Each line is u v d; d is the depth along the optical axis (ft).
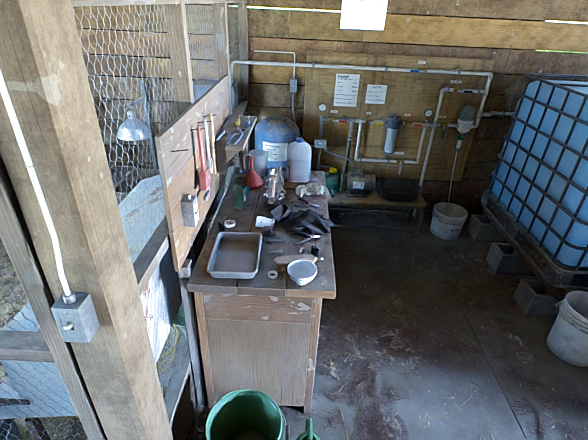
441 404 6.622
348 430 6.152
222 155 5.855
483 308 8.787
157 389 3.793
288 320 5.262
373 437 6.069
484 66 10.060
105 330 2.879
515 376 7.191
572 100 7.803
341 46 10.015
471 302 8.942
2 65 1.914
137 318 3.223
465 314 8.590
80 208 2.346
